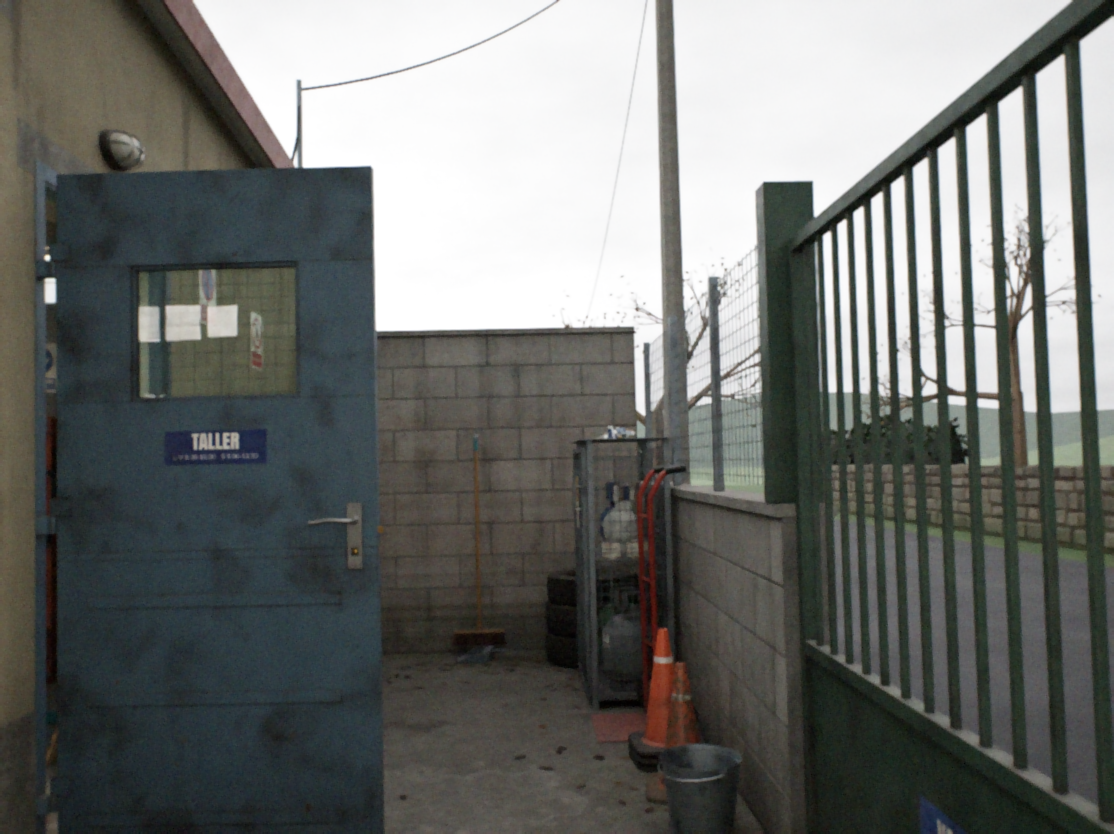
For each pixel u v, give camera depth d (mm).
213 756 2603
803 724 2563
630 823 2935
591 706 4353
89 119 3006
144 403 2646
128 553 2631
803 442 2563
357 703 2600
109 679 2618
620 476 5779
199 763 2603
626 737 3827
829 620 2360
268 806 2594
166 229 2665
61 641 2625
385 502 5727
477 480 5690
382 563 5711
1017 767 1467
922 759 1835
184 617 2620
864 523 2138
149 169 3489
